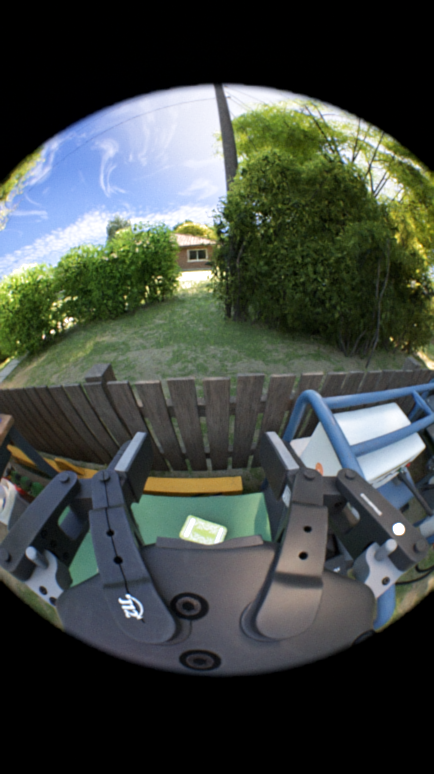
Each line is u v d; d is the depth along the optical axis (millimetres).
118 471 64
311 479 61
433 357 2373
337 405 356
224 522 402
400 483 500
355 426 338
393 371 619
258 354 2108
